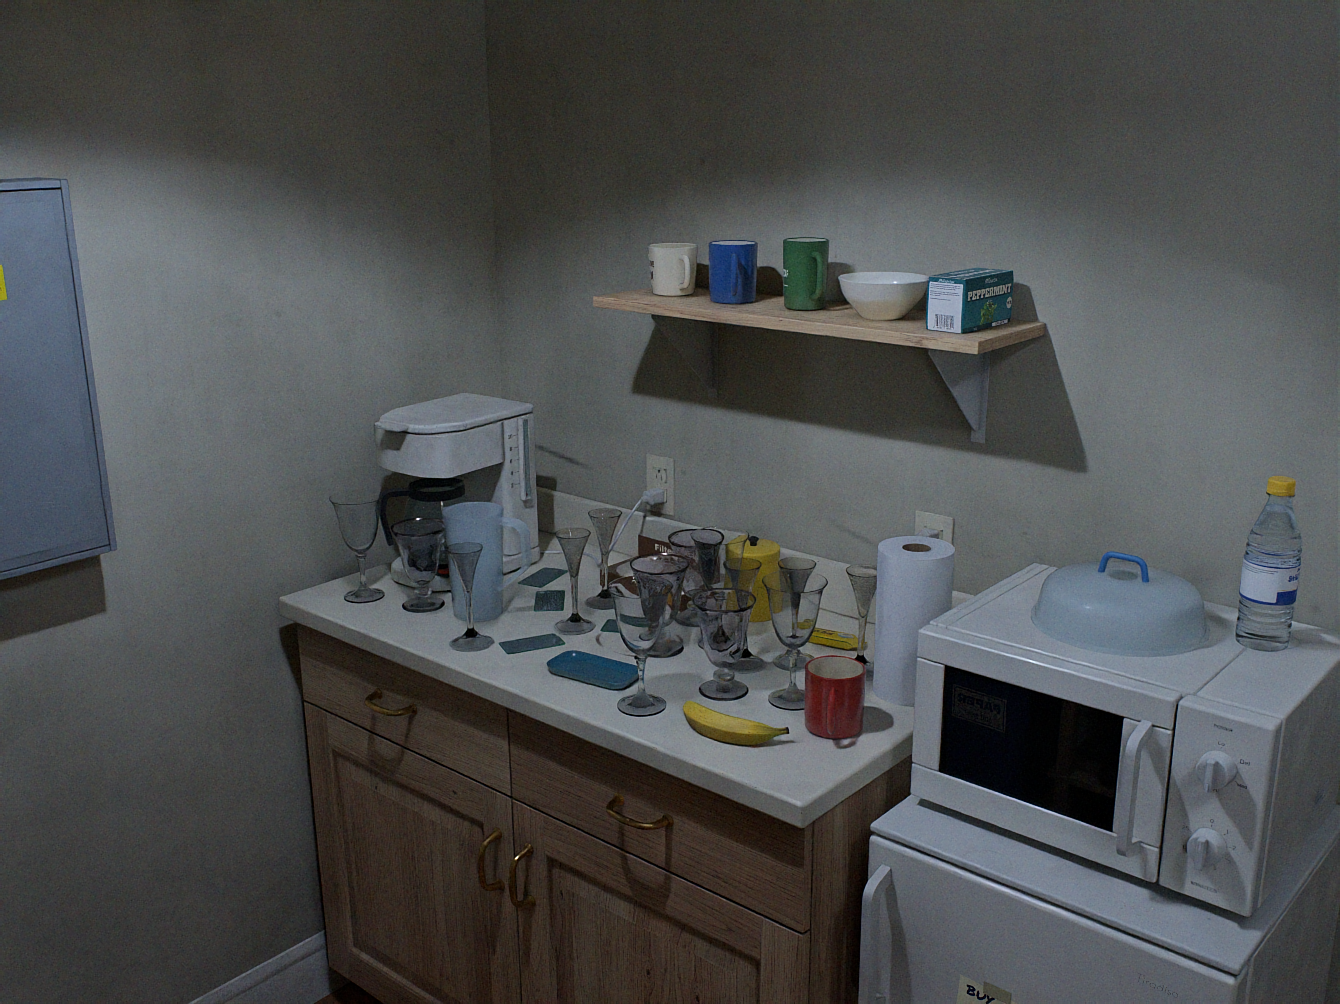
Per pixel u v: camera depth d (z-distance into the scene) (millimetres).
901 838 1741
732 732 1846
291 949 2674
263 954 2629
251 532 2432
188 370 2279
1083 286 1943
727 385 2425
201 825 2465
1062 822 1662
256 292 2351
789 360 2321
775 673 2092
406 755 2322
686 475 2541
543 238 2651
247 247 2321
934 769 1774
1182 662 1625
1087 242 1924
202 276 2267
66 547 2073
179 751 2402
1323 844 1710
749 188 2295
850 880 1859
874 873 1754
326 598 2430
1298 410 1786
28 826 2210
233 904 2552
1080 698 1607
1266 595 1631
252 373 2374
